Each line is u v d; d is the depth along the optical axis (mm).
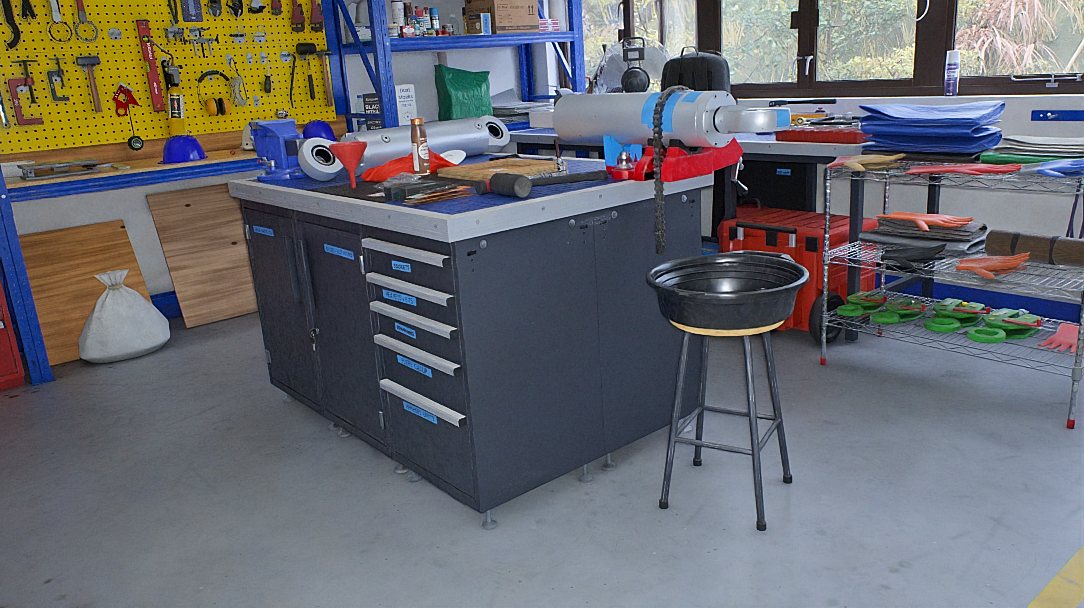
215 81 4526
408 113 4750
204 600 2098
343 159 2624
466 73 5227
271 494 2613
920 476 2460
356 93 5178
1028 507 2264
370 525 2394
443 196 2332
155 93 4307
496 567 2153
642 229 2496
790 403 3023
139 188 4464
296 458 2849
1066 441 2611
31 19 3940
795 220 3719
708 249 4782
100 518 2537
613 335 2493
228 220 4708
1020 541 2116
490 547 2245
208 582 2173
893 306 3223
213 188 4697
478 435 2218
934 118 2996
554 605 1987
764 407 3004
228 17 4513
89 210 4327
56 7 3972
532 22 5205
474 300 2132
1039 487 2359
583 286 2376
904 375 3206
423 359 2274
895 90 4085
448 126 3268
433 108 5553
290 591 2111
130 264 4361
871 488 2412
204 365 3860
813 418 2889
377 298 2458
